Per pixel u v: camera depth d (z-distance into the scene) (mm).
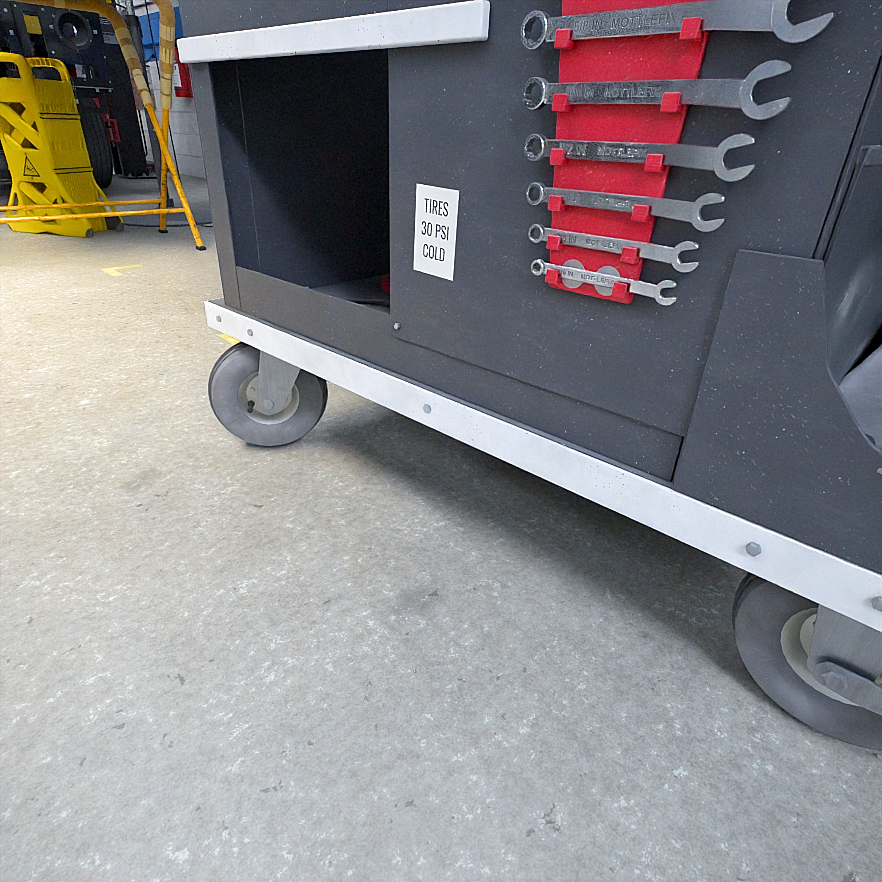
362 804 554
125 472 1056
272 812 545
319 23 620
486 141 544
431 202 612
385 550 884
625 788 575
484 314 614
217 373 1050
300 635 733
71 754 589
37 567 829
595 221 491
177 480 1037
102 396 1337
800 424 434
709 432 483
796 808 564
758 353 437
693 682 688
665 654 724
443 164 586
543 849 524
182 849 516
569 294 538
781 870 516
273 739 609
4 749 592
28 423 1211
